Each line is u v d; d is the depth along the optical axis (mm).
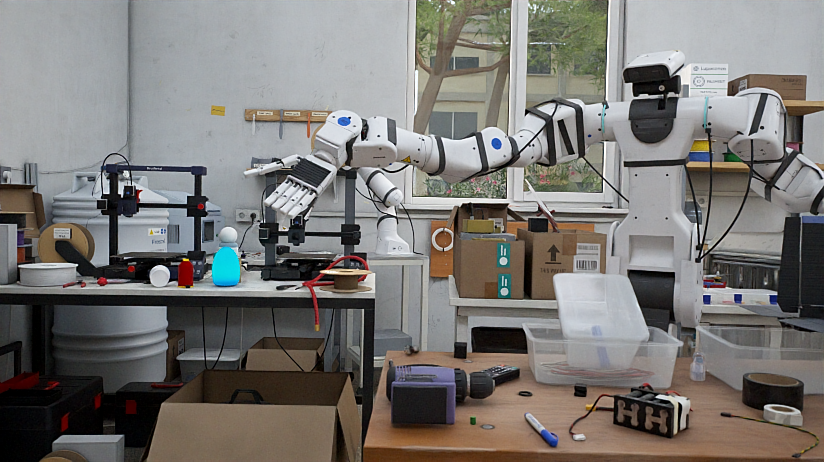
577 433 1034
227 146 4270
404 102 4239
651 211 1661
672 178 1625
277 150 4265
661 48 4197
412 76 4307
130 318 3214
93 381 2732
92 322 3147
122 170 2780
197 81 4259
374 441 981
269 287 2512
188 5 4243
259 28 4240
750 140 1541
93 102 3814
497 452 958
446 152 1558
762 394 1172
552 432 1036
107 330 3163
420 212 4262
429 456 960
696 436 1031
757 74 3844
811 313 1328
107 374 3171
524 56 4267
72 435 2374
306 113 4235
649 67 1604
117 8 4086
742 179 4217
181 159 4279
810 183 1712
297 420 2291
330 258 2729
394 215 3819
